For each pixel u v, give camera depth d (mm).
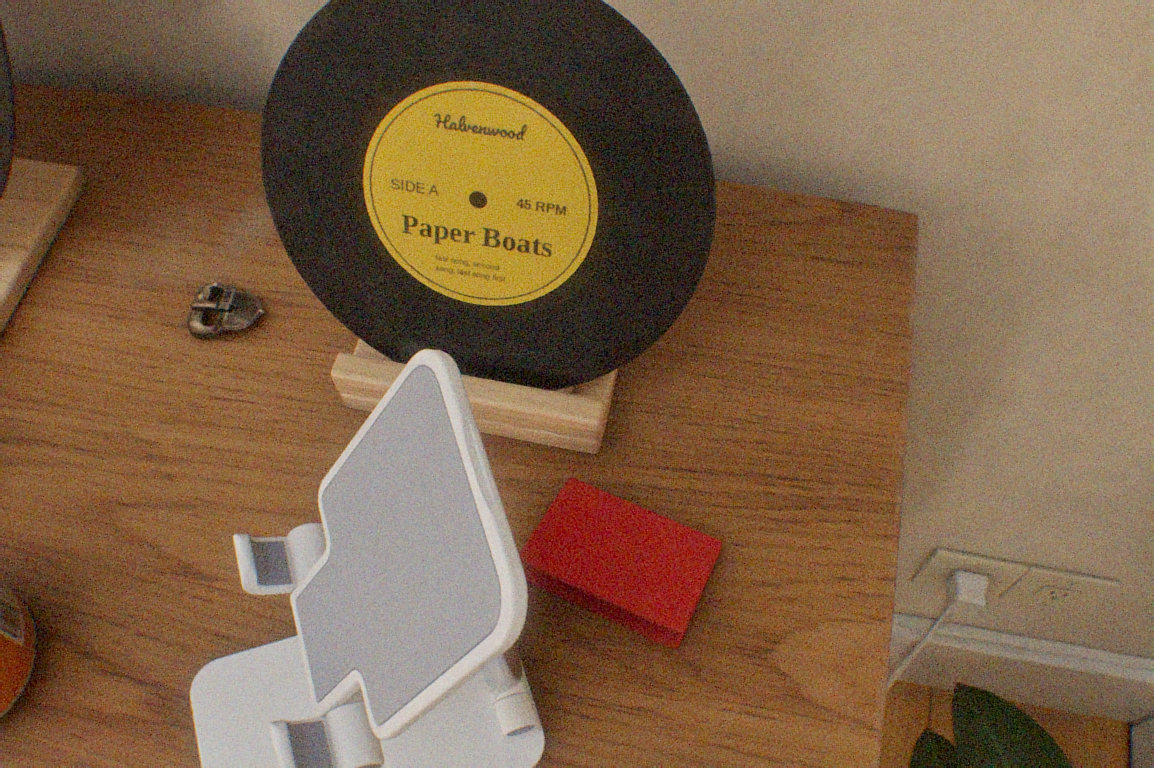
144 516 420
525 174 367
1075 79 431
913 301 467
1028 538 828
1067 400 644
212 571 408
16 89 548
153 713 380
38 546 414
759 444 432
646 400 443
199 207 501
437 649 234
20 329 468
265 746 367
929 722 1162
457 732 368
